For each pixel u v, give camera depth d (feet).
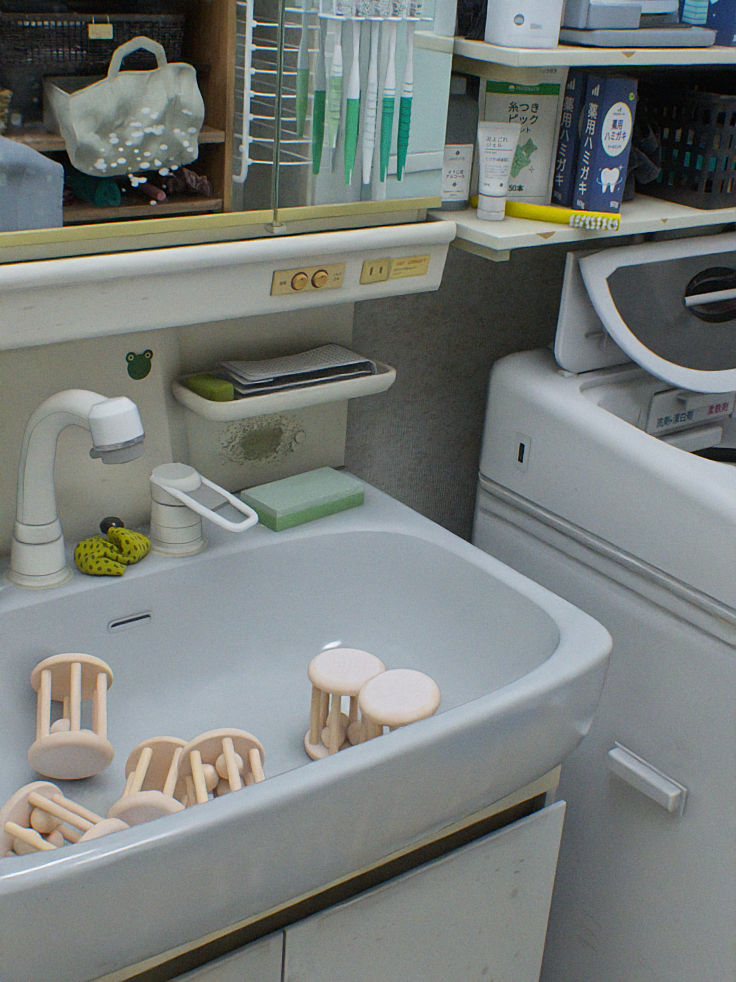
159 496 4.606
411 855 4.535
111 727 4.481
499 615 4.684
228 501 4.635
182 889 3.394
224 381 4.718
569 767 5.373
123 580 4.510
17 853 3.718
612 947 5.377
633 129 5.174
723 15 4.992
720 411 5.740
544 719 4.111
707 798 4.796
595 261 4.975
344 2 4.024
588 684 4.230
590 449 4.906
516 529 5.362
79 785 4.218
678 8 5.122
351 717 4.541
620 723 5.091
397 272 4.634
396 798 3.769
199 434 4.990
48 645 4.384
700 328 5.615
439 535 4.966
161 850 3.286
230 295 4.250
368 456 5.668
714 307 5.587
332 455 5.435
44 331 3.909
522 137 4.924
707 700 4.710
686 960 5.046
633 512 4.792
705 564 4.567
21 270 3.740
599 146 4.837
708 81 5.879
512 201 4.846
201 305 4.203
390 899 4.349
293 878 3.660
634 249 5.100
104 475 4.699
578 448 4.955
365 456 5.657
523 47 4.392
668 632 4.786
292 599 4.937
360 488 5.132
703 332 5.638
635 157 5.089
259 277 4.281
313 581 4.965
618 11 4.563
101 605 4.475
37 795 3.744
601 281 4.988
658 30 4.706
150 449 4.777
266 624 4.890
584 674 4.181
